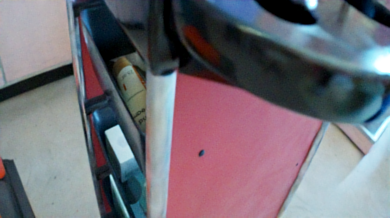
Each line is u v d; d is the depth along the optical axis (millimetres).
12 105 1229
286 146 389
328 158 1347
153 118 171
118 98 276
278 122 321
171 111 174
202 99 204
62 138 1161
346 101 97
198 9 106
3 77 1124
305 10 125
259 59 98
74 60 436
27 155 1062
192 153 234
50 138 1148
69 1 378
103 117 507
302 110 102
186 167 239
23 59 1155
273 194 486
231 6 104
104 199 675
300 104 101
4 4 973
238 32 98
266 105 277
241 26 97
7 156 1034
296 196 1163
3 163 490
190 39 116
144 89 369
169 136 185
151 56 141
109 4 180
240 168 318
